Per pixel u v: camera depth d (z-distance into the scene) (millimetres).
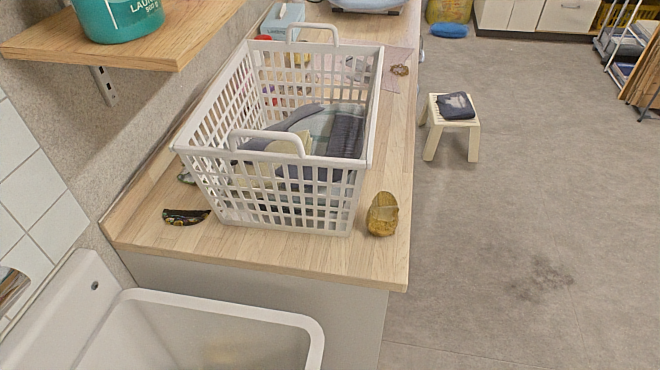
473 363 1418
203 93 1061
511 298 1601
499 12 3164
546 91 2735
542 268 1702
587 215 1915
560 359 1424
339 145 813
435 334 1497
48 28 540
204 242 761
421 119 2415
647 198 1991
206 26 537
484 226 1875
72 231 678
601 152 2255
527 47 3227
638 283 1643
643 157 2218
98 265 688
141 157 845
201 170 710
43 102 595
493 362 1420
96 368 695
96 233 738
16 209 570
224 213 798
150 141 870
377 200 722
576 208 1949
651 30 2495
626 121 2468
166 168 917
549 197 2005
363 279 701
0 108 530
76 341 657
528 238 1819
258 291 801
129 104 788
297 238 765
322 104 935
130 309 760
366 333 843
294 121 890
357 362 955
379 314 778
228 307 727
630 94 2521
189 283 831
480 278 1670
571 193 2024
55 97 615
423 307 1578
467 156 2246
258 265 732
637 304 1575
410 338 1488
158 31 528
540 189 2047
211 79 1111
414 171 2161
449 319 1540
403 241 756
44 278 632
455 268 1708
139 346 809
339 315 809
